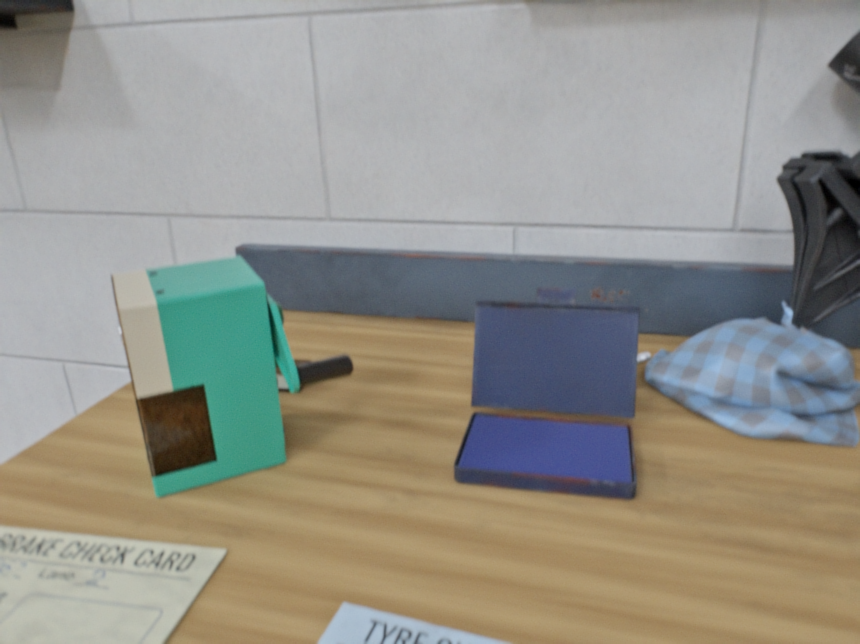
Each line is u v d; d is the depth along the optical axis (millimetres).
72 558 375
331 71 676
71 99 768
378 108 676
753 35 568
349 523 399
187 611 339
